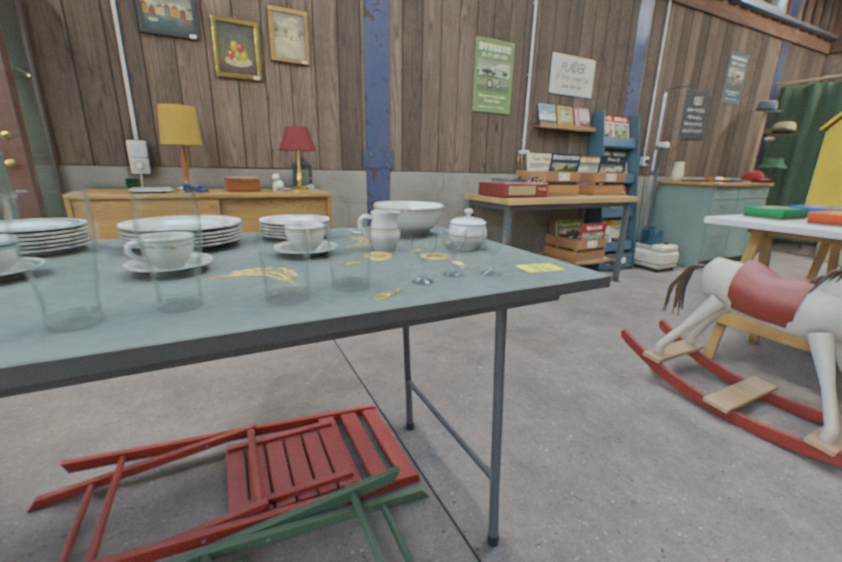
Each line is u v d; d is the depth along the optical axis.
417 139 2.884
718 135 4.551
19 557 0.953
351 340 2.179
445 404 1.612
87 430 1.404
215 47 2.184
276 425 1.365
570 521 1.089
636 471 1.277
